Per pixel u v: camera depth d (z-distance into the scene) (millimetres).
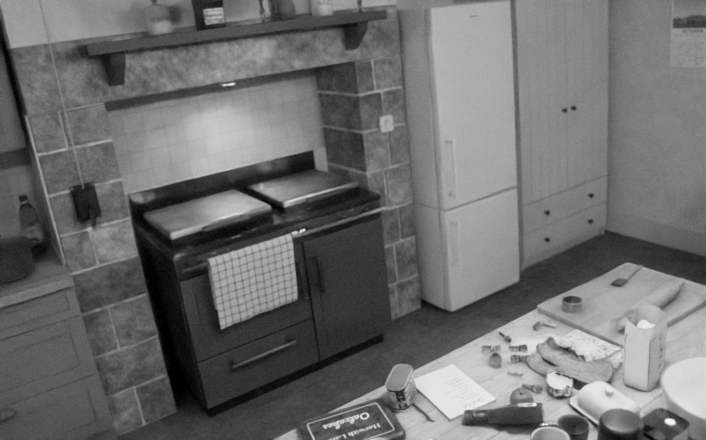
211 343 2783
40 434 2536
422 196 3579
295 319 3019
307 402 2999
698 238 4066
